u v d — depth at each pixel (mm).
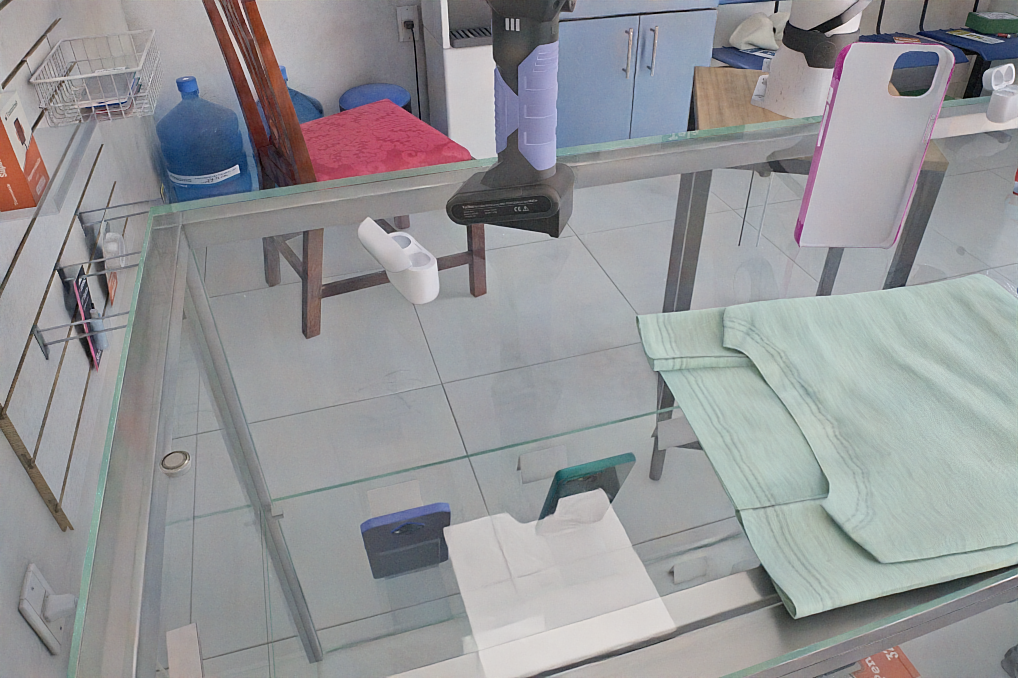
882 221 523
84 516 1228
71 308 1314
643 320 445
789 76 1193
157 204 2329
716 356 420
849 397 397
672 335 442
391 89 2518
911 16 3211
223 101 2566
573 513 726
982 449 360
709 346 435
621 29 2424
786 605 300
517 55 481
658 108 2640
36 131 1288
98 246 1550
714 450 370
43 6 1438
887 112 473
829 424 382
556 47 484
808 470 358
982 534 314
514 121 509
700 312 450
